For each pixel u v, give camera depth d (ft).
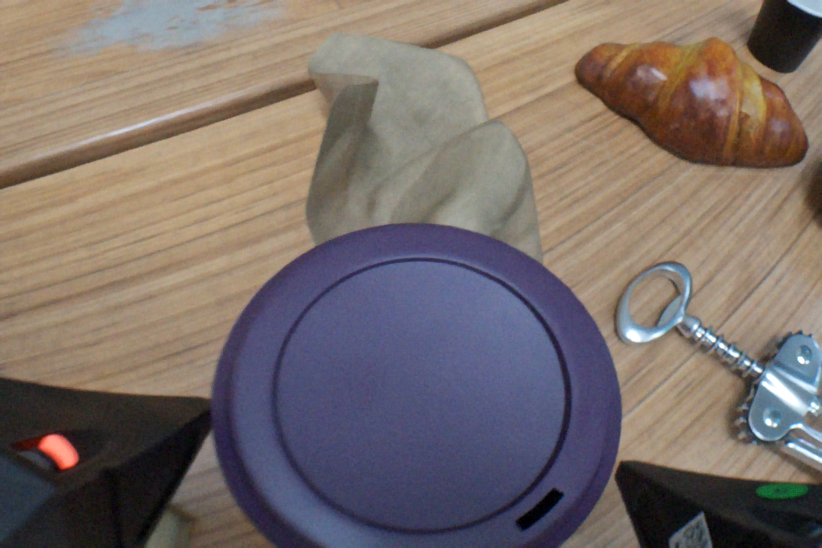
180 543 0.343
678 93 0.857
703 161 0.875
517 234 0.627
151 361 0.549
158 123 0.903
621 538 0.388
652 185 0.833
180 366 0.552
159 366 0.546
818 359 0.503
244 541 0.380
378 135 0.860
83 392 0.211
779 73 1.080
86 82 0.955
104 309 0.594
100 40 1.059
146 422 0.207
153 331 0.584
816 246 0.711
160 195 0.761
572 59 1.091
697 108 0.834
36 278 0.606
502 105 0.976
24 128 0.840
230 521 0.398
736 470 0.436
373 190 0.762
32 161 0.792
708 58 0.869
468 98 0.887
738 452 0.457
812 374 0.486
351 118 0.660
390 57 0.876
